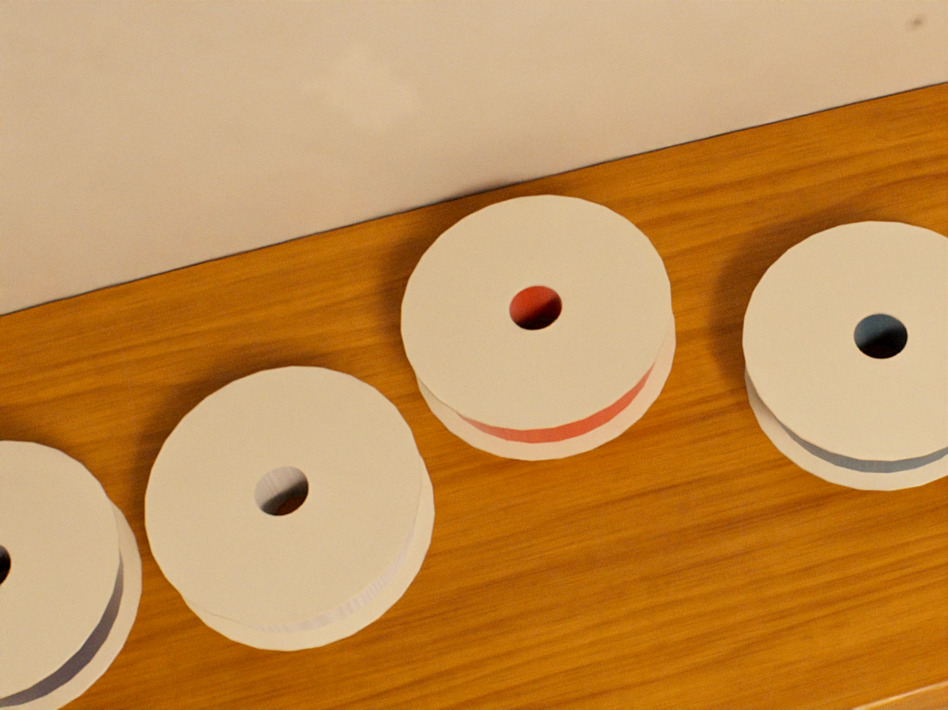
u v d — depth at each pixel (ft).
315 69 1.623
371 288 1.785
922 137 1.902
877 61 1.883
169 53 1.542
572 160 1.863
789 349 1.688
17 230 1.667
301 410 1.638
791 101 1.896
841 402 1.660
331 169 1.750
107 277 1.773
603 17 1.692
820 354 1.686
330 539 1.572
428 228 1.824
